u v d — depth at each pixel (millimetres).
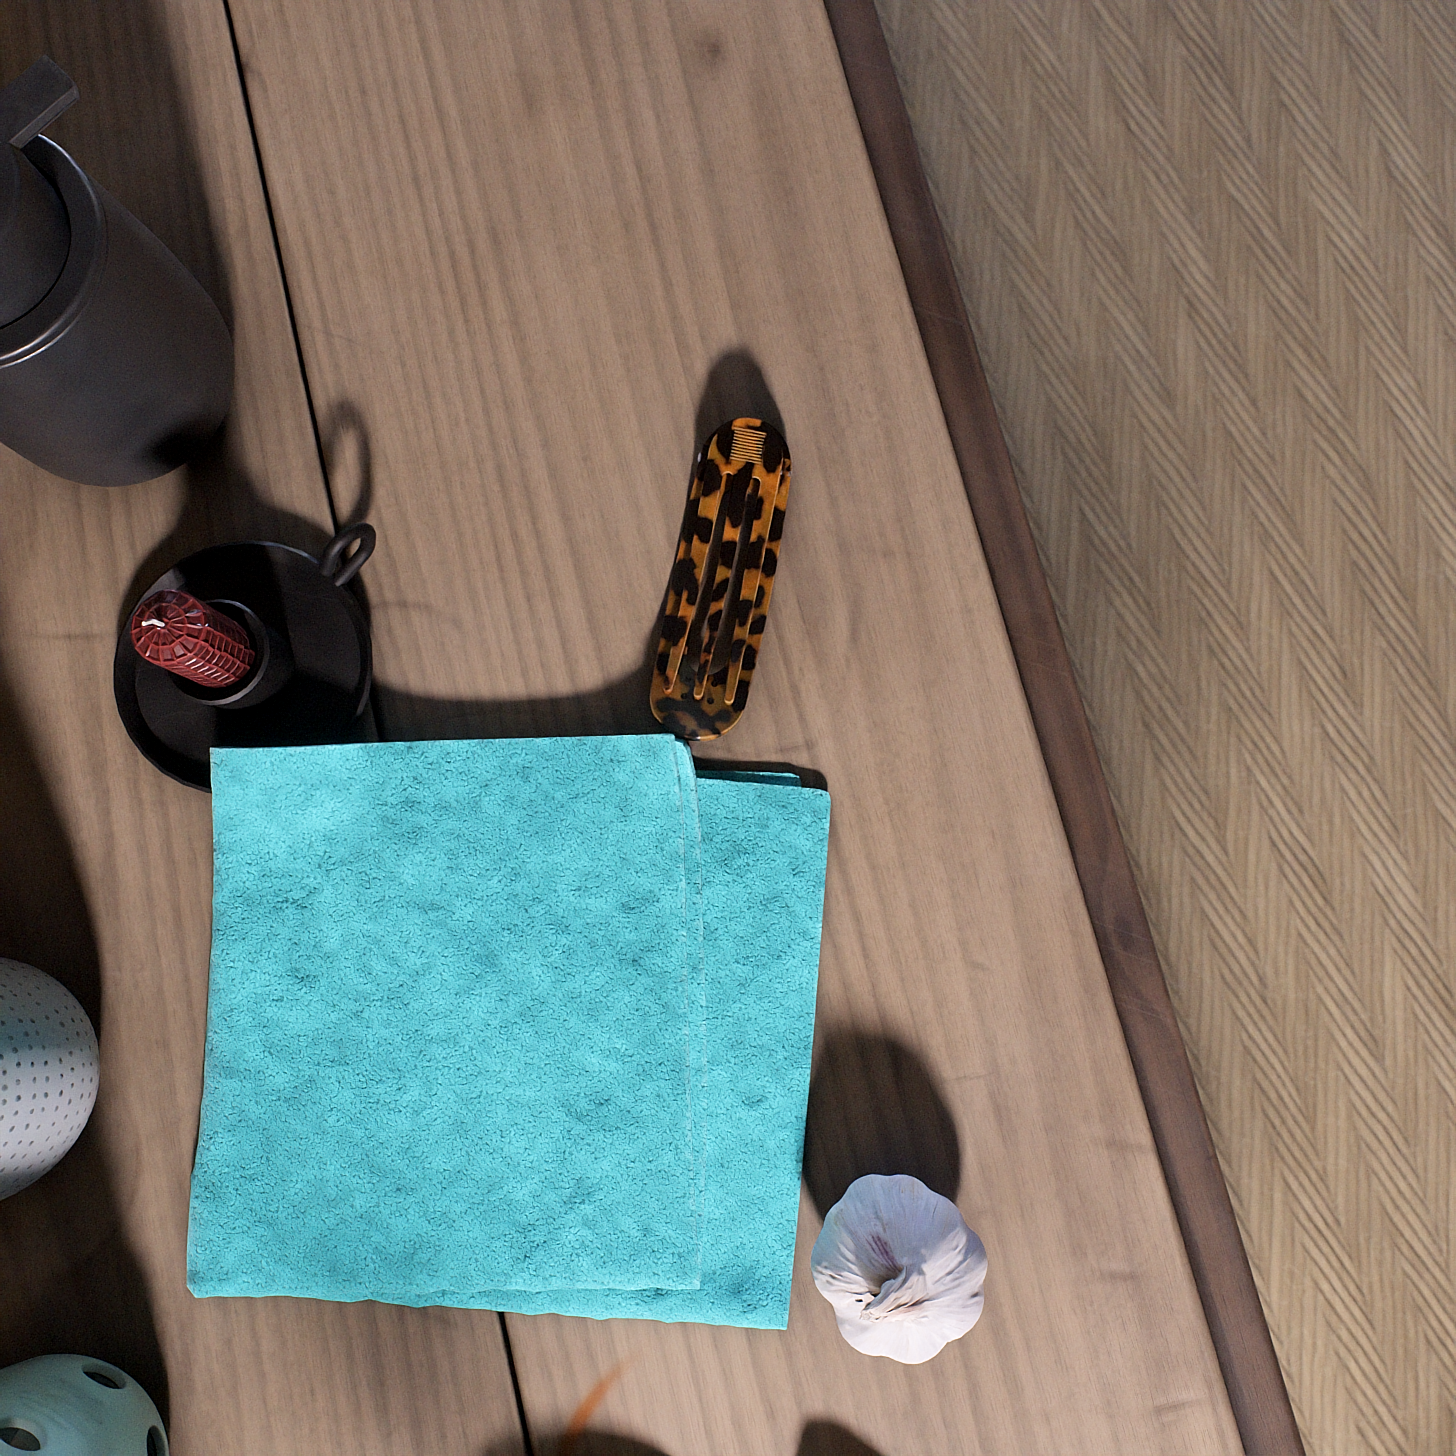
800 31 475
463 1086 408
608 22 476
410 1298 403
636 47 474
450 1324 406
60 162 362
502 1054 409
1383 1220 1128
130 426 405
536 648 440
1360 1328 1115
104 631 443
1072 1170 411
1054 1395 401
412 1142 406
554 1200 402
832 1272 375
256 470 451
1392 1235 1126
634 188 466
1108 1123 413
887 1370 402
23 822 433
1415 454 1236
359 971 414
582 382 454
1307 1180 1134
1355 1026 1154
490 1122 406
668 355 456
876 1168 412
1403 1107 1143
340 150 469
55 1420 354
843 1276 372
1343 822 1183
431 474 450
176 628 371
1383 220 1274
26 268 346
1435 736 1194
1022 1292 406
